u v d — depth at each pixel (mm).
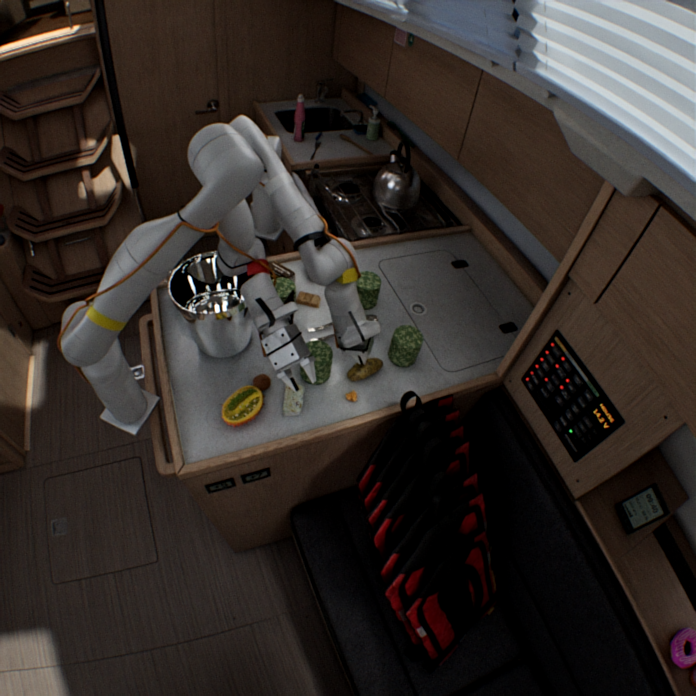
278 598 1479
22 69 1570
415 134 1868
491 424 1109
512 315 1276
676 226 543
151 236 585
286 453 956
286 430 966
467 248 1464
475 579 977
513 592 1104
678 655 659
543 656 990
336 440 1002
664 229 565
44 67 1625
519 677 987
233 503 1098
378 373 1091
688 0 246
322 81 2118
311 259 800
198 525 1621
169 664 1259
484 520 989
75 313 642
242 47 1862
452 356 1150
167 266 629
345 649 1036
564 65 489
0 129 1647
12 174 1645
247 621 1408
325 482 1227
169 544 1553
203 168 546
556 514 920
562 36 460
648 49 342
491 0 547
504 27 561
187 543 1567
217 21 1700
